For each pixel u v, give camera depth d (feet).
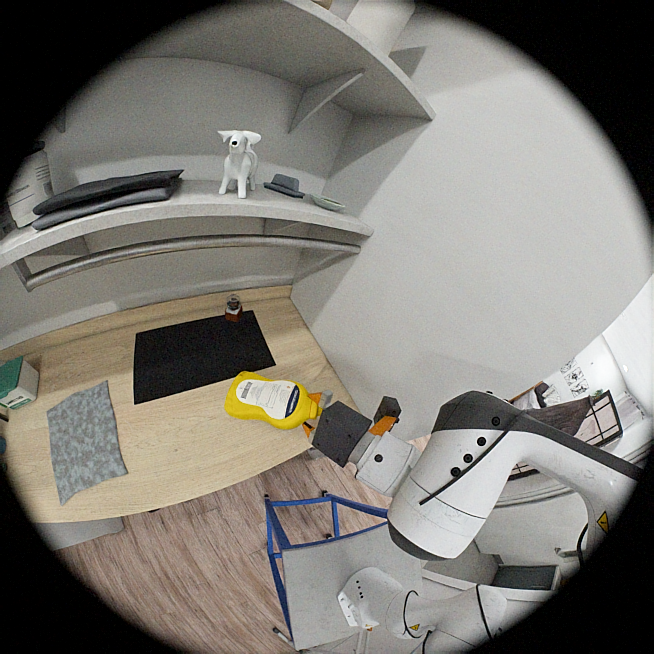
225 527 2.171
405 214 1.078
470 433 0.354
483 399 0.387
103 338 1.218
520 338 0.661
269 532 2.075
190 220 1.241
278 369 1.976
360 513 3.208
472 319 0.898
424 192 0.903
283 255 2.210
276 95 0.663
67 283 0.662
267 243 1.020
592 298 0.267
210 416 1.383
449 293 0.992
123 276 1.136
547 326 0.516
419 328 1.234
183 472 0.976
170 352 1.557
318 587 0.630
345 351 2.010
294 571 0.714
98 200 0.332
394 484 0.552
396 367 1.478
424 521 0.277
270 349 2.105
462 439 0.362
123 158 0.454
